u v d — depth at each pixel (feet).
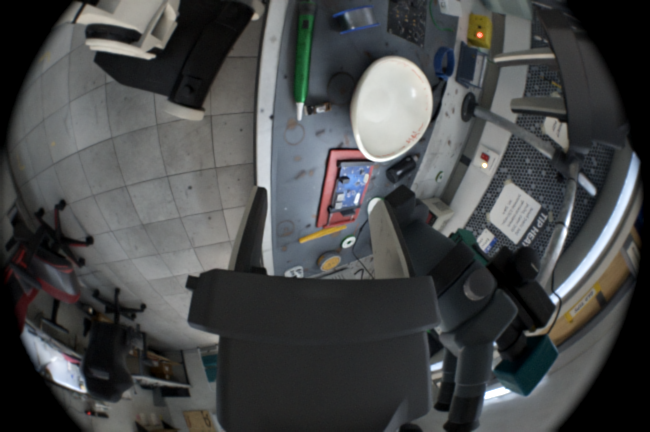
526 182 1.013
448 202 2.029
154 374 4.795
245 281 0.194
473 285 0.377
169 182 2.743
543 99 0.188
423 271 0.567
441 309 0.475
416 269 0.593
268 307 0.181
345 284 0.213
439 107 1.078
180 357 6.757
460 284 0.450
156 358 4.834
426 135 1.243
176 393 4.221
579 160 0.334
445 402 0.328
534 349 0.197
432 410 5.014
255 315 0.172
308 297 0.196
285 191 1.014
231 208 3.760
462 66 0.879
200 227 3.640
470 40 0.743
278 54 0.569
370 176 1.244
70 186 1.323
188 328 5.910
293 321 0.176
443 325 0.468
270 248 1.252
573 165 0.379
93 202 1.868
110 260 2.651
